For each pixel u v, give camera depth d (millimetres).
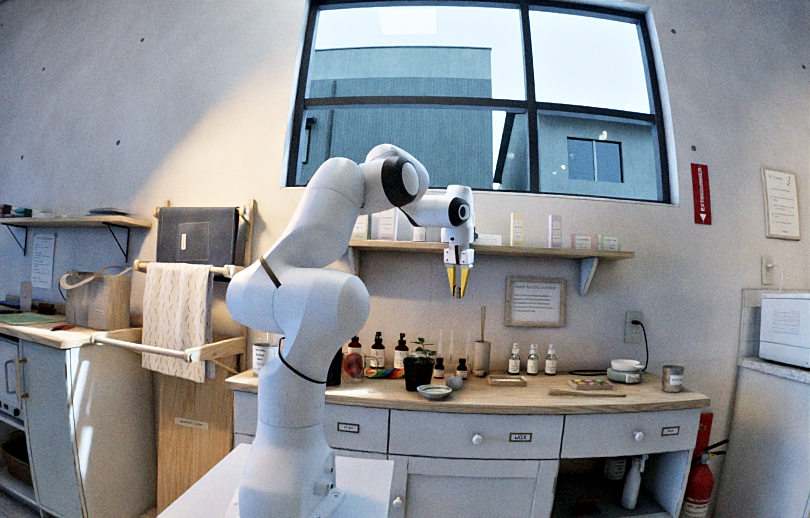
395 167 768
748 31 1406
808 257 1315
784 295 1136
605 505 1092
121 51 1740
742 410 1260
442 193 1510
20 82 1844
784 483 929
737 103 1399
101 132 1711
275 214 1572
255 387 1068
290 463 540
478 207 1493
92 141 1714
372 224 1530
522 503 991
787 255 1332
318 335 566
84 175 1705
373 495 624
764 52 1391
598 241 1358
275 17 1643
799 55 1364
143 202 1648
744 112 1393
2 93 1866
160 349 1158
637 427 965
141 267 1437
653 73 1519
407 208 1144
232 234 1482
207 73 1659
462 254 1245
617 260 1425
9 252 1748
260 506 489
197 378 1365
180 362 1387
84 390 1171
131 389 1436
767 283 1332
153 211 1532
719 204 1388
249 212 1539
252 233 1578
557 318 1430
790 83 1366
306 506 515
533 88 1571
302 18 1628
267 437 570
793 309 1081
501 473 998
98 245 1664
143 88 1698
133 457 1399
